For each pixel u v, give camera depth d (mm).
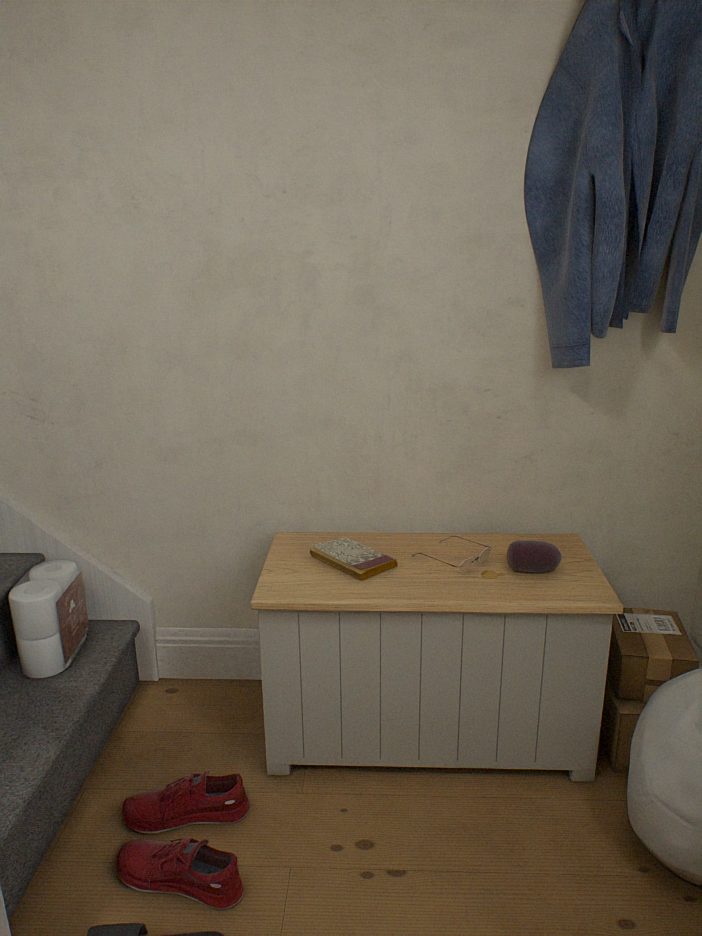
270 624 1511
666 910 1302
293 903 1323
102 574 1882
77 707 1564
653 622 1718
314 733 1592
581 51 1437
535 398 1725
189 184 1607
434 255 1633
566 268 1528
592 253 1481
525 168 1567
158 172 1602
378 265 1644
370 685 1548
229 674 1978
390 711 1566
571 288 1516
